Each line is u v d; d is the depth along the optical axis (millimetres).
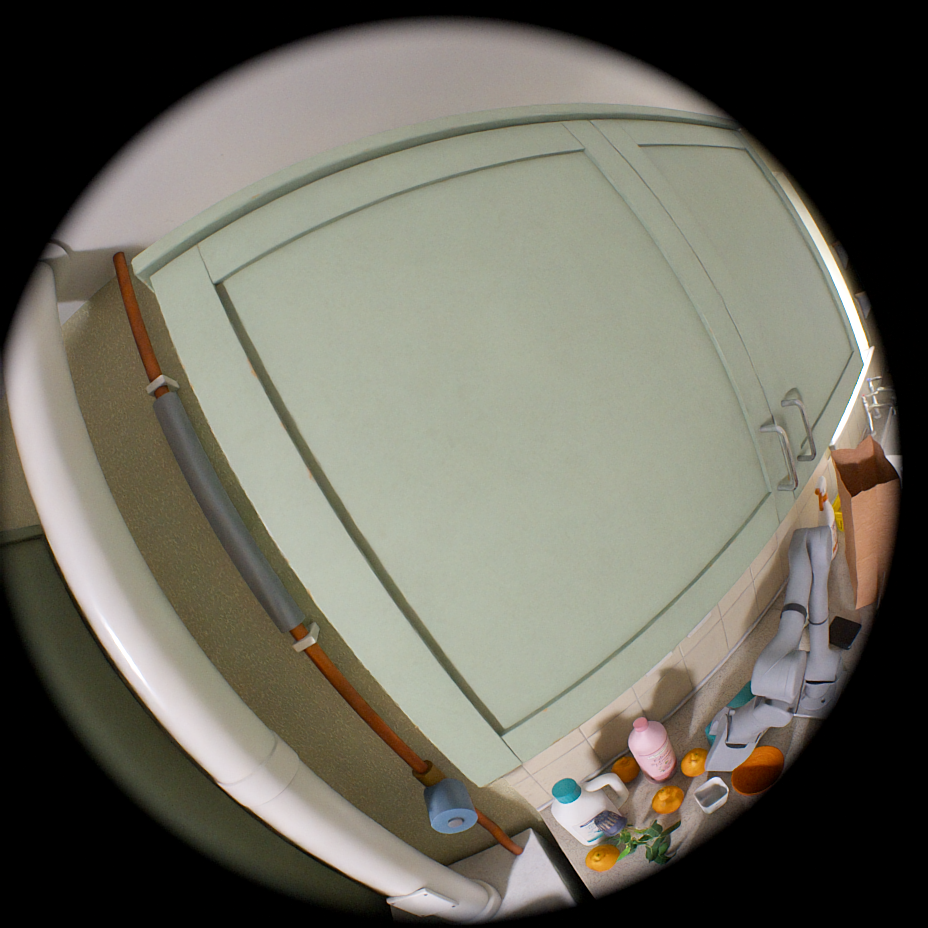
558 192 388
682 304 419
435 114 653
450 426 363
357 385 348
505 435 373
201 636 599
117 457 569
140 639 362
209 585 605
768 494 445
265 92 380
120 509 570
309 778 446
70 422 374
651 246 412
